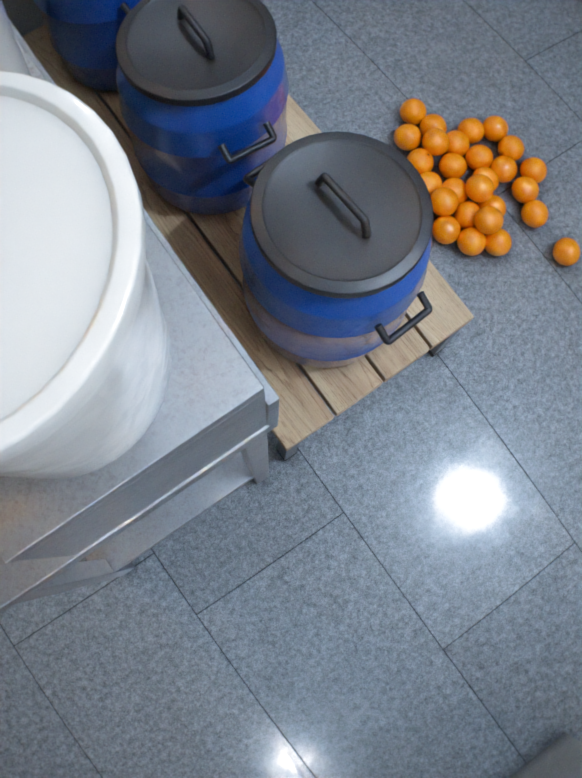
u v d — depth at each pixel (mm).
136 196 344
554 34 1866
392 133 1764
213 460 752
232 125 1098
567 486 1549
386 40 1842
